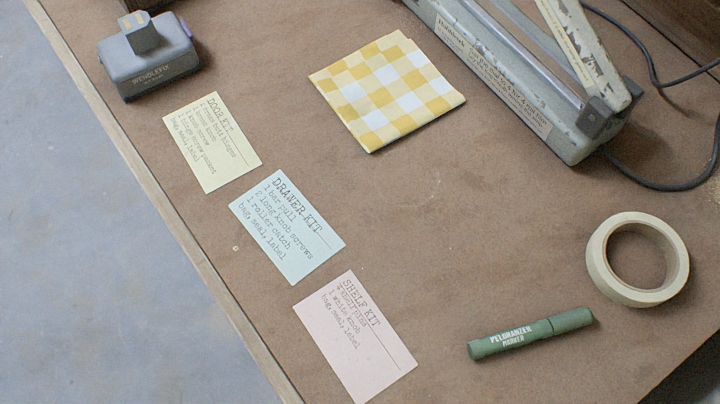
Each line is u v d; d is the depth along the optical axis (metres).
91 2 0.846
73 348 1.537
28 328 1.560
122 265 1.631
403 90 0.772
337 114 0.760
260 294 0.665
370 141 0.732
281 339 0.644
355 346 0.639
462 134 0.749
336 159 0.735
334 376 0.627
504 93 0.742
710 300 0.657
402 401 0.616
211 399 1.482
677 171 0.725
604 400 0.614
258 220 0.701
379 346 0.639
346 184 0.721
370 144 0.730
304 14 0.832
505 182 0.720
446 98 0.763
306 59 0.800
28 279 1.617
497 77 0.736
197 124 0.757
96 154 1.778
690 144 0.740
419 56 0.796
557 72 0.699
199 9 0.838
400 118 0.751
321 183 0.722
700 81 0.780
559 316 0.634
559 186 0.717
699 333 0.642
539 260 0.679
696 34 0.767
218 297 0.664
